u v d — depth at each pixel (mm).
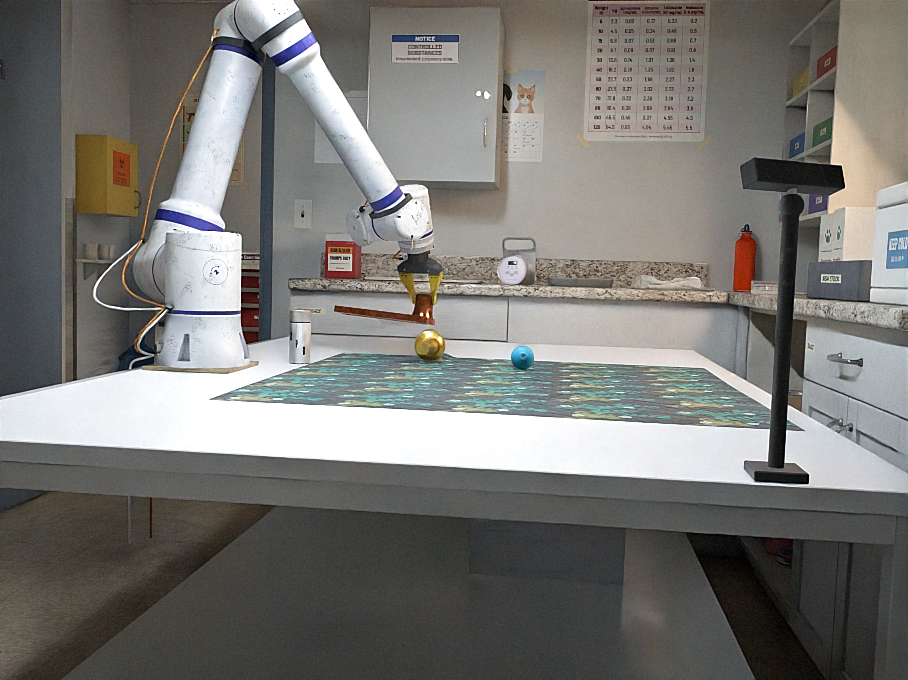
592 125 3339
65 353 5350
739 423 1397
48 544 2972
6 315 3288
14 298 3333
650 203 3337
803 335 2809
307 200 3478
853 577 1763
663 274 3326
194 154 2041
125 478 1091
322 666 1610
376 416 1360
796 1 3229
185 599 1911
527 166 3379
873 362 1678
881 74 2637
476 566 2129
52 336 3598
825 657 1890
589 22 3314
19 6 3293
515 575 2118
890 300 1690
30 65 3376
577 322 2977
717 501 994
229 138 2065
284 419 1308
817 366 2028
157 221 2027
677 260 3341
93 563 2799
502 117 3375
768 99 3264
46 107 3492
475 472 1026
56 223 3678
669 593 2040
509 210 3398
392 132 3135
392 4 3392
